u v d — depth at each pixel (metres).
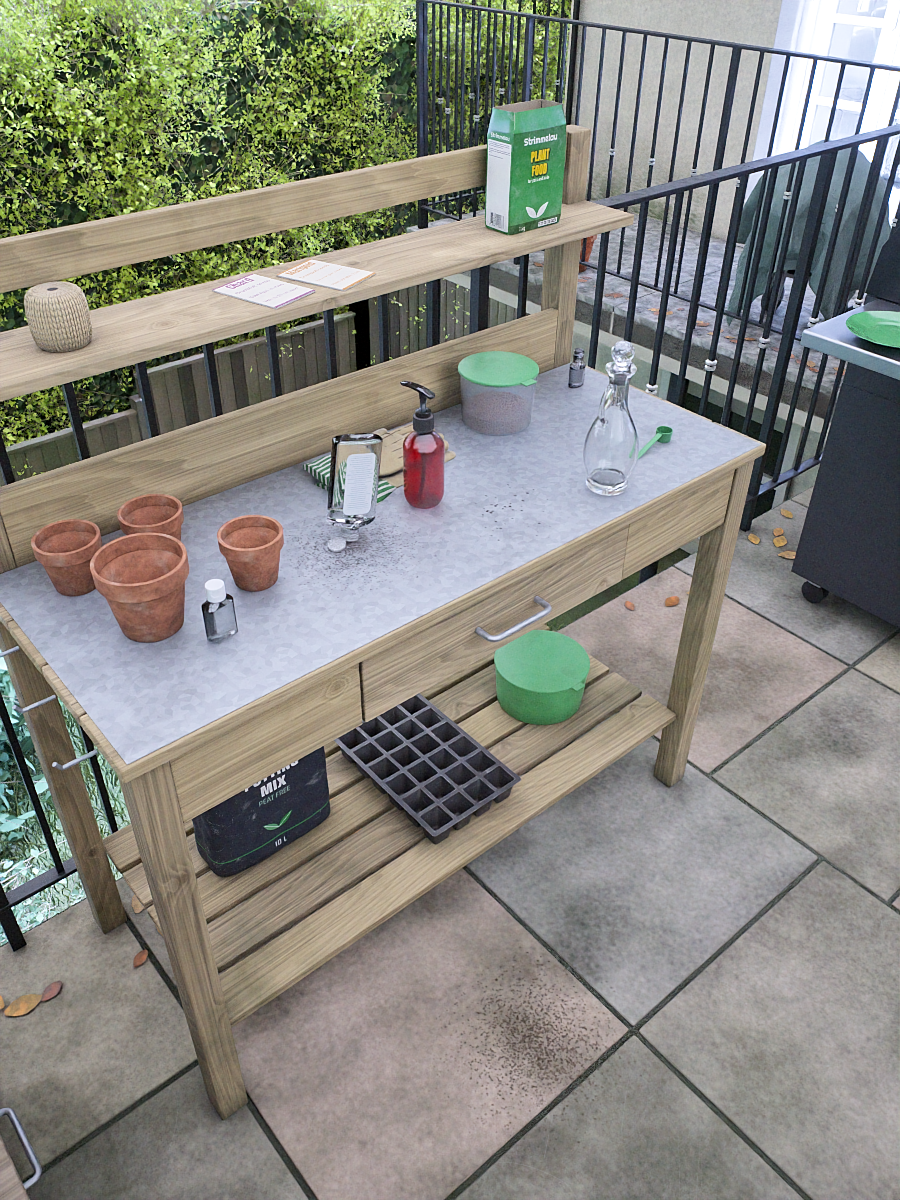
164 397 6.467
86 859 1.783
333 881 1.751
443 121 7.168
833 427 2.468
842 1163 1.581
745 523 3.058
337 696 1.309
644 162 5.657
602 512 1.541
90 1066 1.703
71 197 5.712
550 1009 1.790
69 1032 1.752
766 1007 1.796
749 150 5.127
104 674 1.229
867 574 2.556
